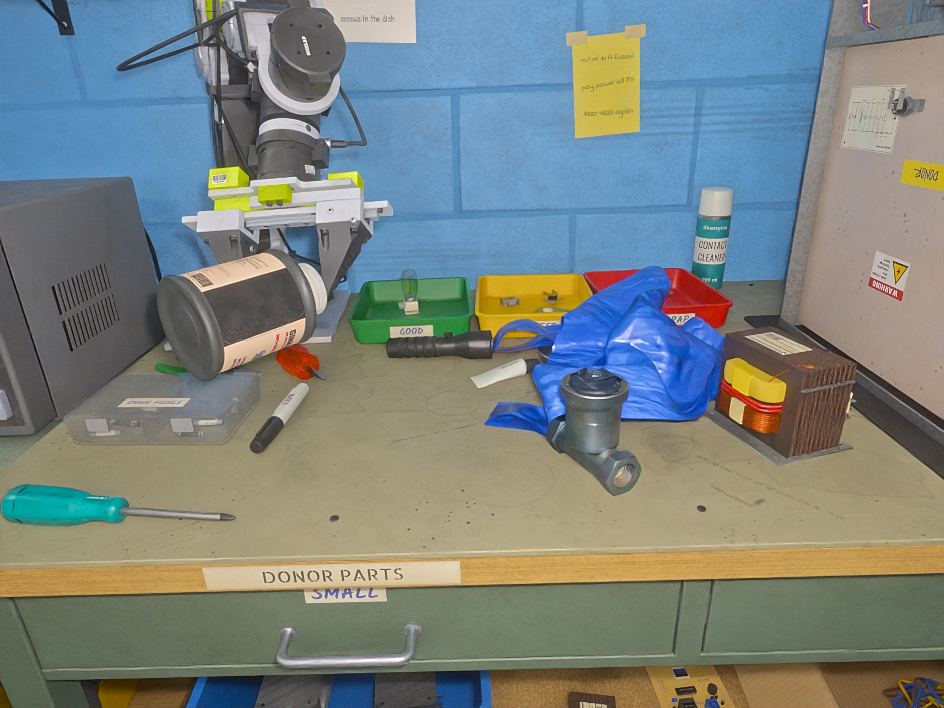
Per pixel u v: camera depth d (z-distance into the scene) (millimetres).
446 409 690
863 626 544
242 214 582
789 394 558
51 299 750
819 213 820
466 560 477
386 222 1075
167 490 562
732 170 1039
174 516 503
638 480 552
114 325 879
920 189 635
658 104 1000
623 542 477
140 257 954
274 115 584
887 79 679
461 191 1053
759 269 1106
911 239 650
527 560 477
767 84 990
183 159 1033
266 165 573
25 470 602
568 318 756
